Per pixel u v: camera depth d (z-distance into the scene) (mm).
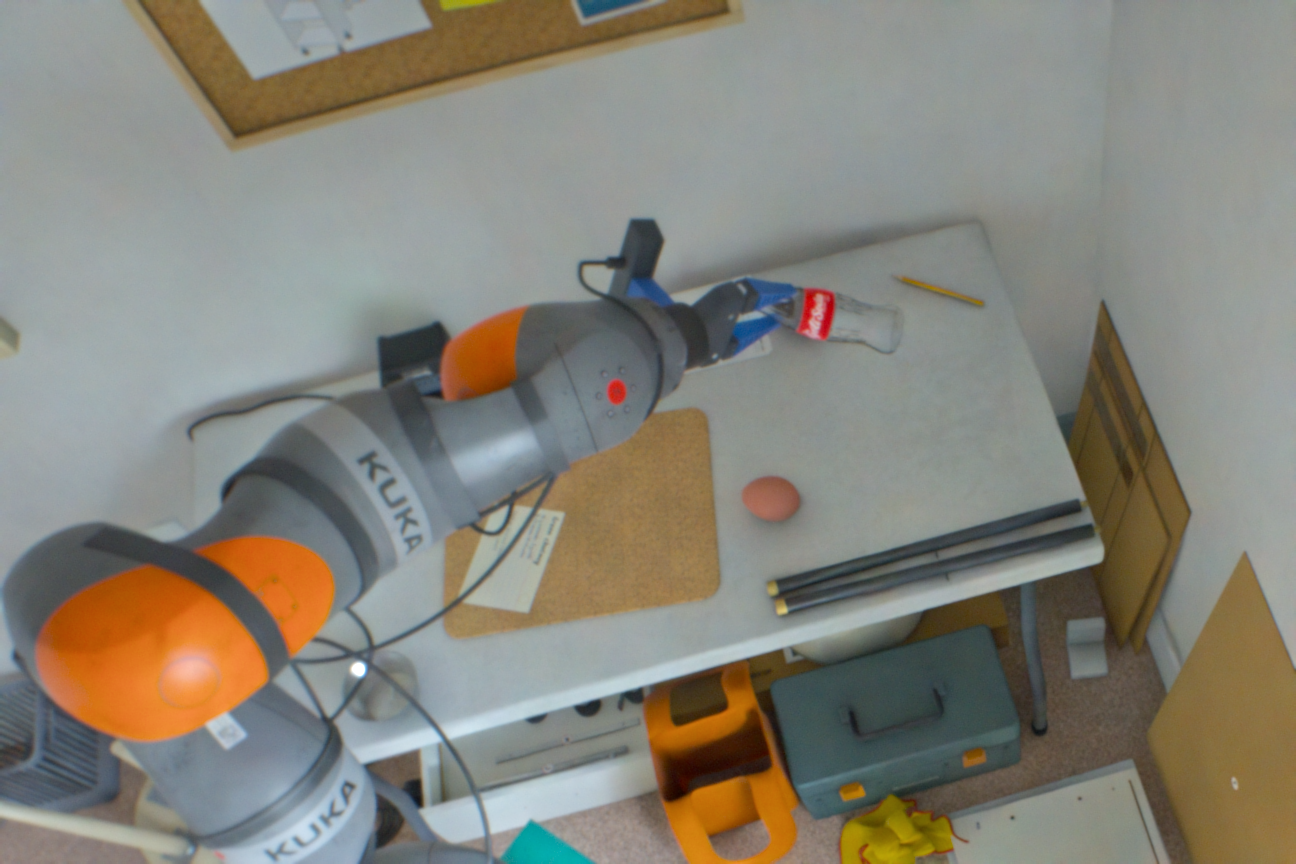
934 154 1648
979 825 2109
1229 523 1648
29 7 1095
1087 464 2209
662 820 2158
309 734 930
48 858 2138
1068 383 2235
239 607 776
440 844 1118
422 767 2092
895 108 1558
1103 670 2235
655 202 1582
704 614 1505
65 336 1464
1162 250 1596
